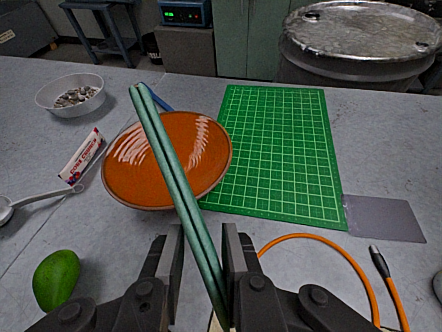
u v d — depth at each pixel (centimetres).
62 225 41.9
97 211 43.4
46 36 278.9
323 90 64.3
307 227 39.1
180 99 66.1
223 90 68.0
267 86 67.3
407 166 46.3
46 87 66.2
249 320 5.9
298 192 43.2
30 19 258.8
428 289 32.5
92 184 47.6
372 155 48.6
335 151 49.9
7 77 79.2
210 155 46.7
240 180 45.7
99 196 45.5
